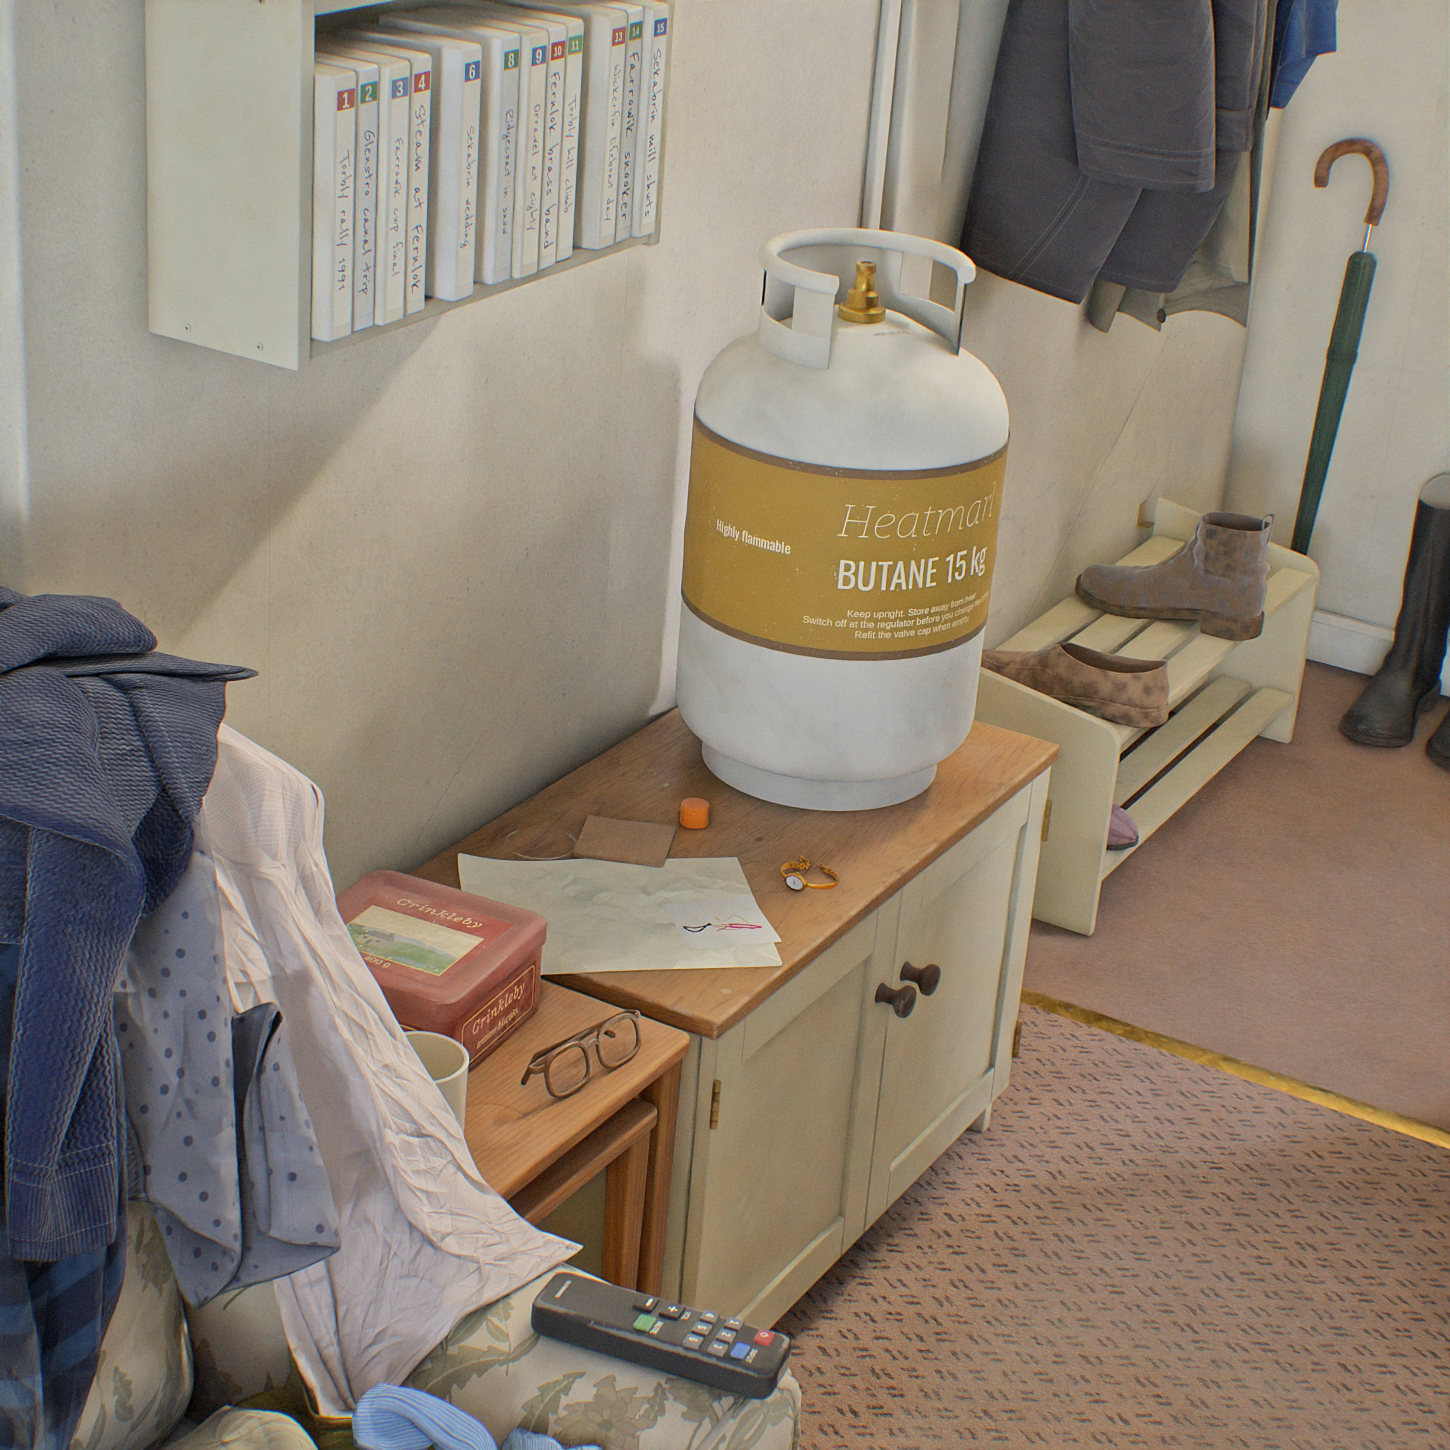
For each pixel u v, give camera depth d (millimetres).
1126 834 3756
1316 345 4502
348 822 2588
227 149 2055
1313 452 4451
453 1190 1956
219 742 1888
